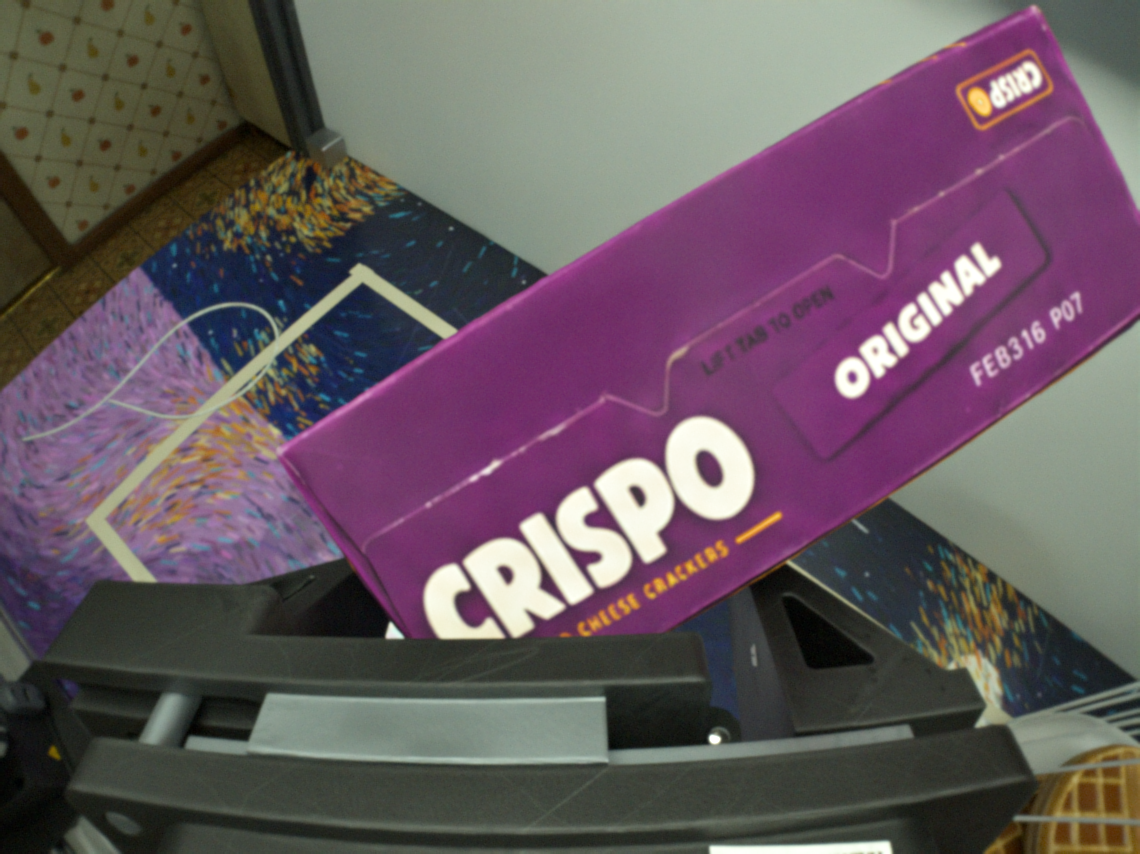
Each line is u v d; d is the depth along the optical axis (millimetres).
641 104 497
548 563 104
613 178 580
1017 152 97
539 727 67
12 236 1688
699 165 508
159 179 1730
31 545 569
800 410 102
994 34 94
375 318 720
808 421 102
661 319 100
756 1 373
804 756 60
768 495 103
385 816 56
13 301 1570
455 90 617
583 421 102
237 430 646
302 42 700
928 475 595
